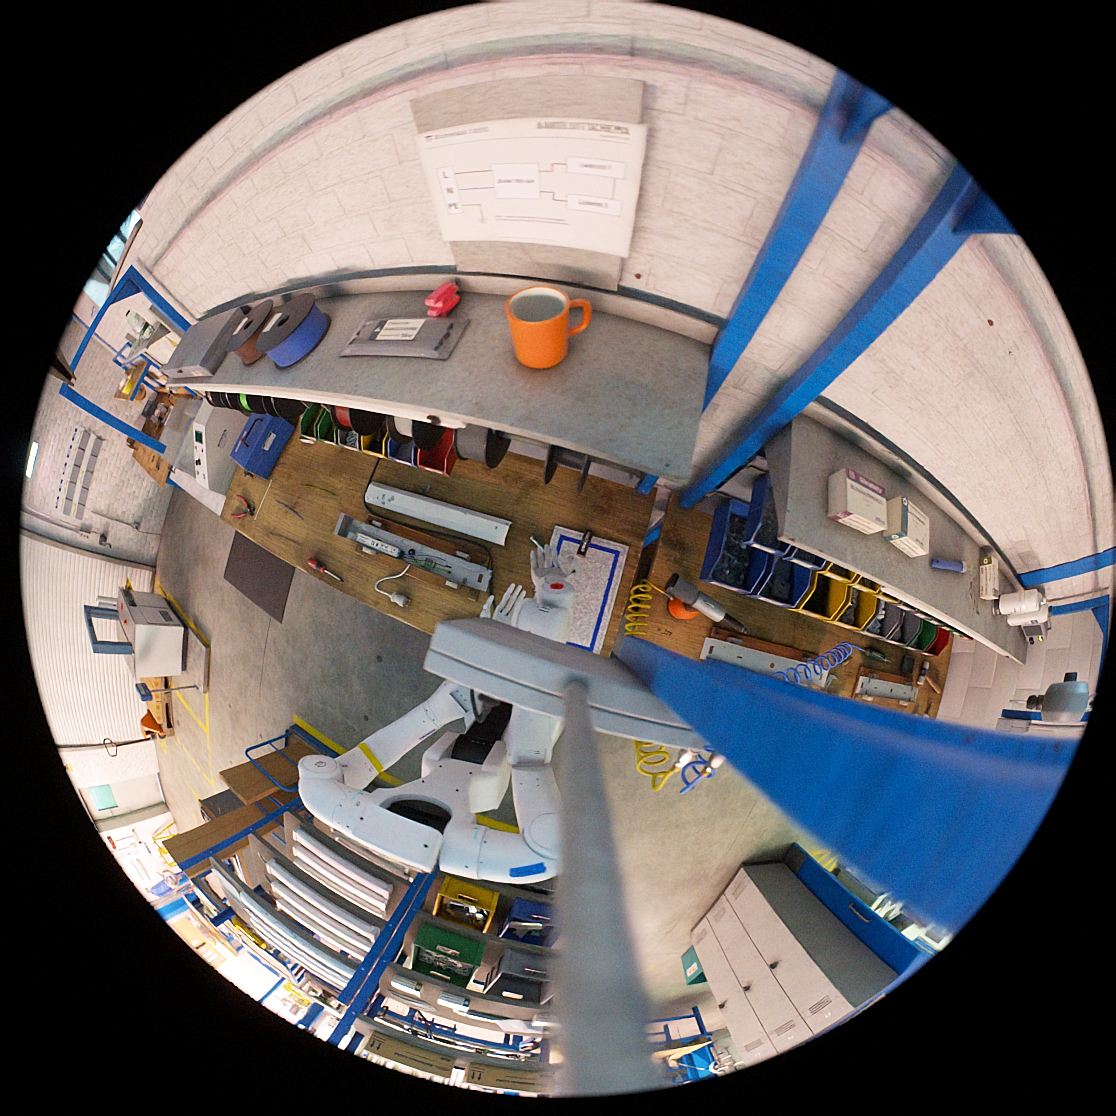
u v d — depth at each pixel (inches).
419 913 30.28
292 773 50.72
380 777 67.14
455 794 20.30
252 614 74.24
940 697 36.07
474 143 7.36
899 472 18.80
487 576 39.52
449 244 15.86
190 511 80.77
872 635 34.52
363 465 44.15
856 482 16.64
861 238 6.74
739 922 42.31
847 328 10.82
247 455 37.92
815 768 3.09
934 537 18.10
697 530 42.32
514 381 17.19
